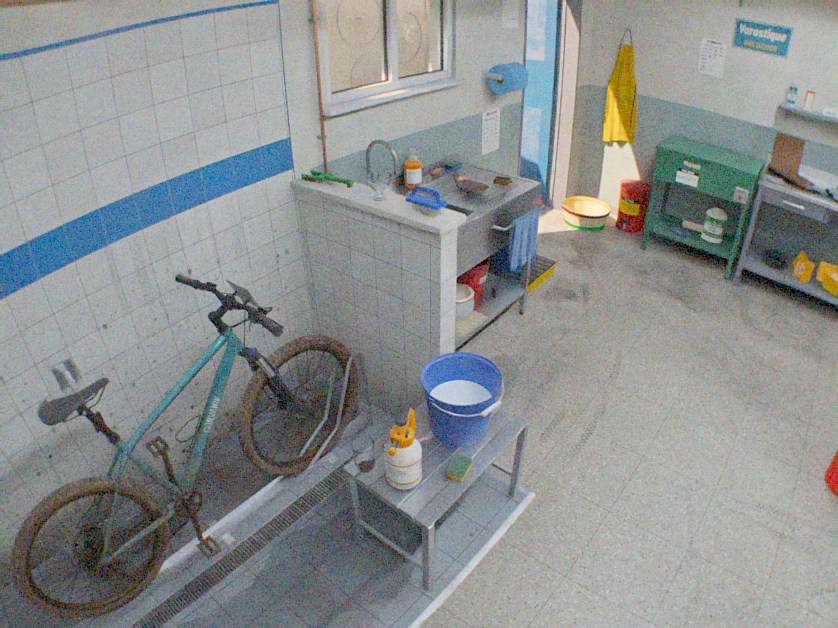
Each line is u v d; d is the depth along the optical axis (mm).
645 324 3364
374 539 2131
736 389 2805
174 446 2354
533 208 3027
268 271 2460
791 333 3231
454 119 3130
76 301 1745
